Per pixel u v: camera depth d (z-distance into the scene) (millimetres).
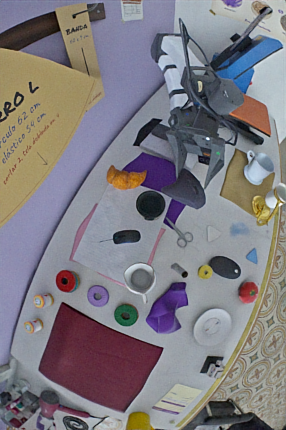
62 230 475
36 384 342
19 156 209
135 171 532
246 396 764
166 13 312
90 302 396
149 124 608
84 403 281
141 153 557
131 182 472
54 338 356
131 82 498
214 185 511
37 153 245
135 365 342
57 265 441
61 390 295
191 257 442
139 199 466
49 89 188
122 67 397
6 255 316
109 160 551
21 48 104
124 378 326
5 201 216
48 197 413
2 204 211
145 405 287
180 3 265
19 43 92
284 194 382
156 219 478
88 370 332
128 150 563
